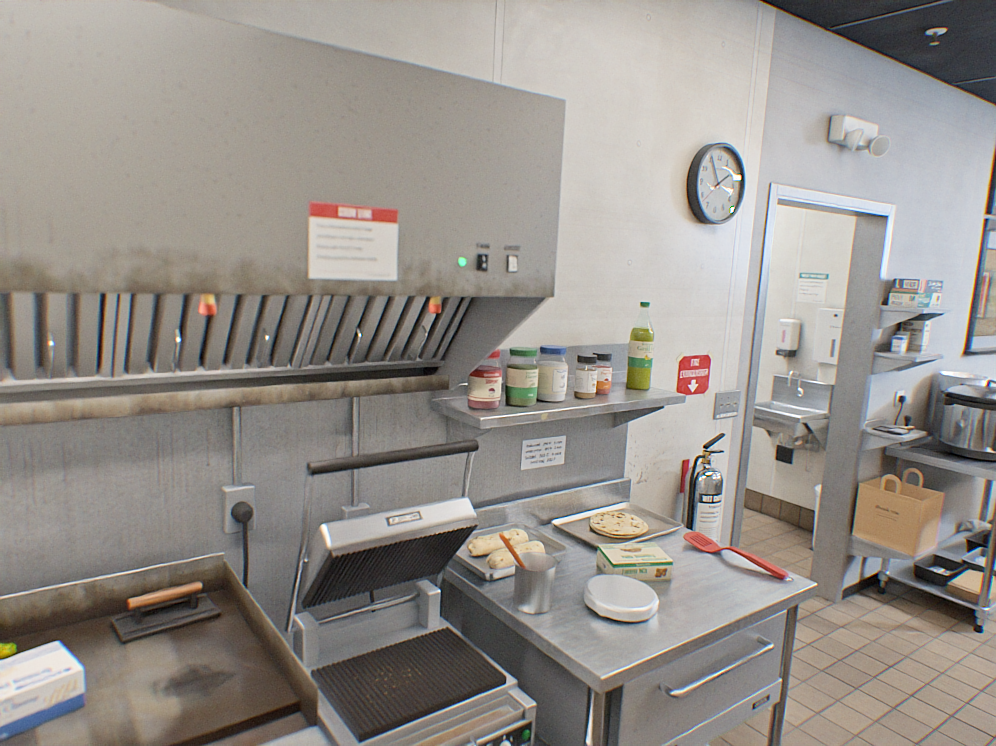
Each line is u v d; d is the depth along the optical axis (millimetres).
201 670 1374
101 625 1517
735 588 1941
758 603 1860
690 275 2659
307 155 1167
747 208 2801
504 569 1917
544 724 1799
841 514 3758
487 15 1959
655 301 2565
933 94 3560
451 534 1634
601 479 2541
